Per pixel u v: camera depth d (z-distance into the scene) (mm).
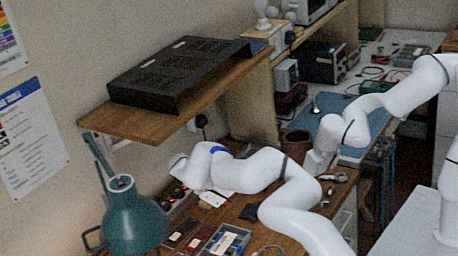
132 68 1644
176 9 1814
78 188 1587
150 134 1390
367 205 2792
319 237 1113
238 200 1819
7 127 1340
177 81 1662
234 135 2203
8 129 1343
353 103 1552
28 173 1421
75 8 1451
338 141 1525
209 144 1414
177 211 1783
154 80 1538
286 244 1599
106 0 1540
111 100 1595
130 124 1456
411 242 1647
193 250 1631
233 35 2147
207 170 1444
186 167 1445
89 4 1490
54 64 1427
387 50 2724
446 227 1594
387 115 2161
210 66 1568
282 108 2270
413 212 1764
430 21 2852
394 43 2737
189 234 1703
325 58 2410
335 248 1112
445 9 2774
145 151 1818
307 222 1115
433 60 1391
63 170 1524
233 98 2094
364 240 2573
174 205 1780
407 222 1727
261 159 1238
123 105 1567
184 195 1814
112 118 1503
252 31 1958
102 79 1586
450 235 1599
